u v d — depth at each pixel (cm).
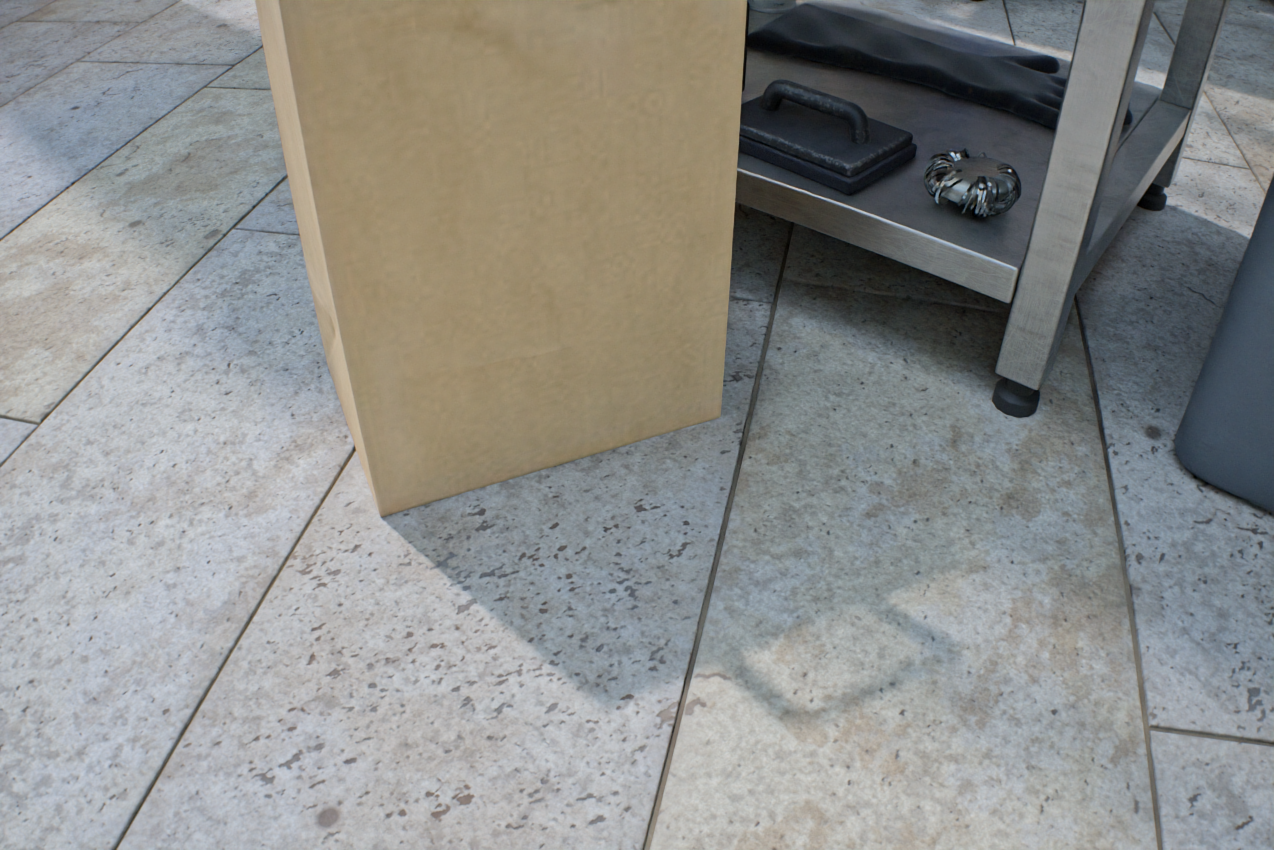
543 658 57.9
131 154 109.1
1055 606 60.9
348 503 67.1
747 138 79.7
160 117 117.3
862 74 94.6
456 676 56.8
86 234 95.1
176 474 68.9
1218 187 106.3
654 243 62.2
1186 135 95.0
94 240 94.1
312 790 50.8
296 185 64.0
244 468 69.5
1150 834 48.9
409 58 48.7
